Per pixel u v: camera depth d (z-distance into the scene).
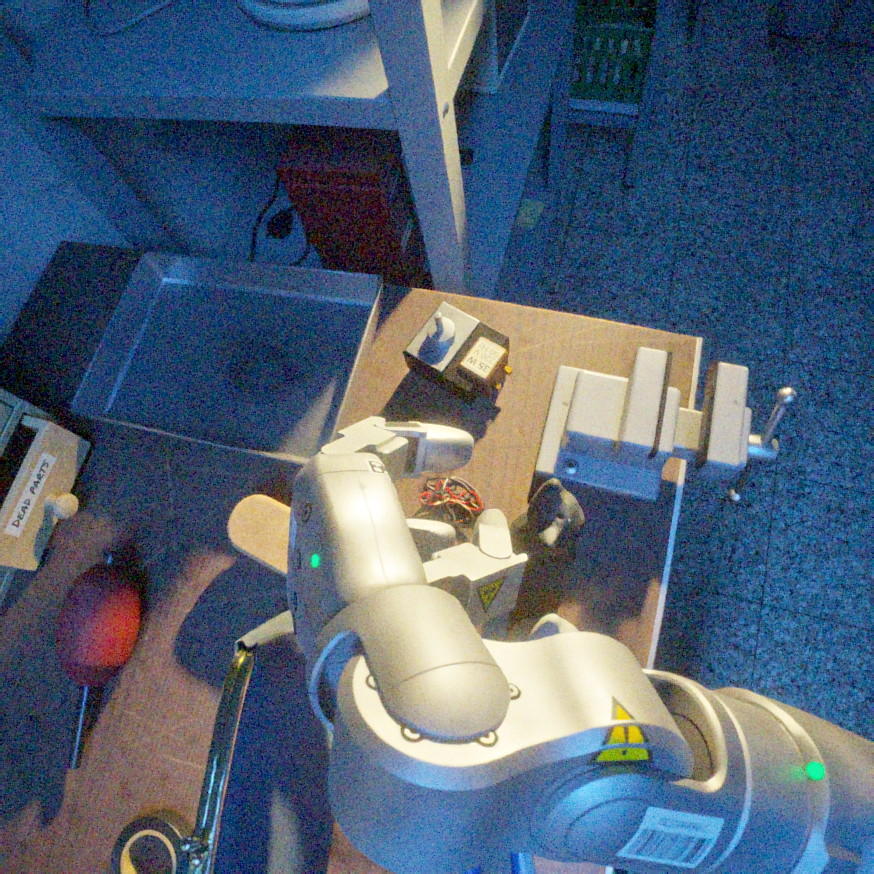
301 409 0.466
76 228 0.633
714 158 1.554
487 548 0.242
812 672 1.079
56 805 0.387
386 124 0.407
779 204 1.468
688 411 0.375
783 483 1.218
